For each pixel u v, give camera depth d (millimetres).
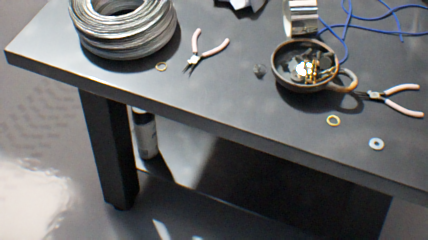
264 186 1698
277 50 1167
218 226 1760
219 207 1805
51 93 2148
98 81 1171
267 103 1121
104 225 1770
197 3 1333
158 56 1216
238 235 1739
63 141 1994
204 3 1332
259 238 1730
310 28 1178
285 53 1185
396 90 1130
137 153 1788
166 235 1743
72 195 1845
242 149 1790
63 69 1196
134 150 1796
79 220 1784
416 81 1153
